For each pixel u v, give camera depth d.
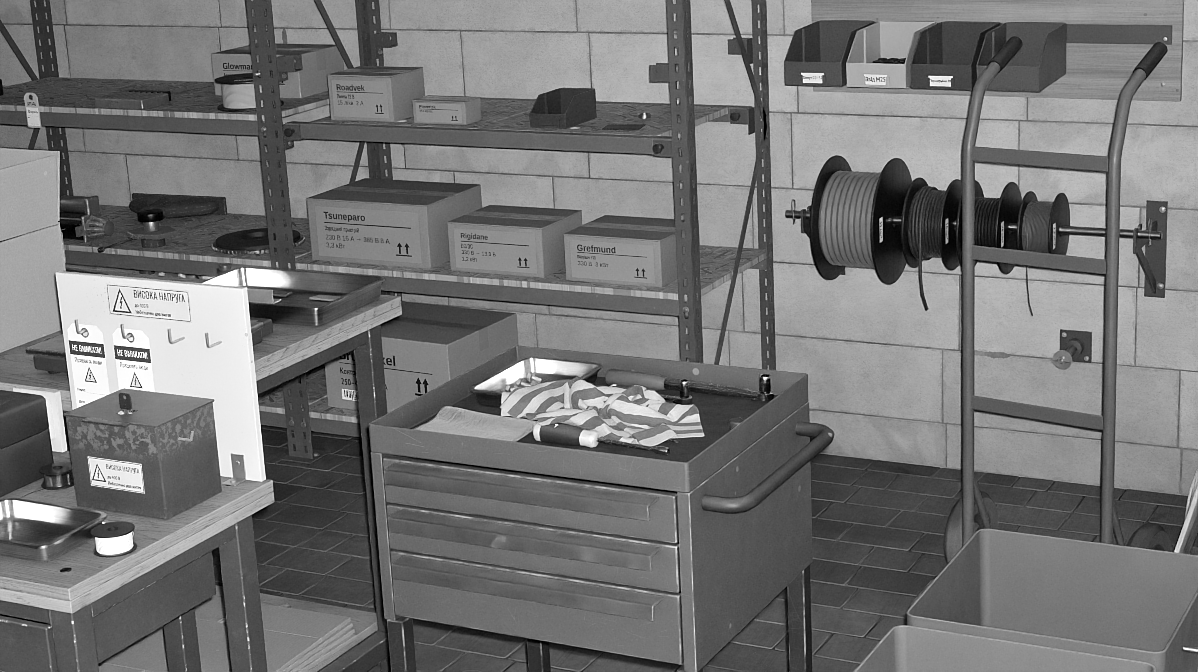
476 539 2.912
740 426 2.907
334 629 3.828
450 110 5.116
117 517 2.888
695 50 5.241
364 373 3.781
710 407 3.118
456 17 5.551
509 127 5.036
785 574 3.115
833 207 4.841
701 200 5.346
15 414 3.004
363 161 5.824
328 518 5.077
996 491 5.030
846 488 5.103
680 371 3.237
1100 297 4.908
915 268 5.114
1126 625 3.360
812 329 5.293
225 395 2.994
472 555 2.966
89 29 6.172
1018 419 5.091
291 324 3.607
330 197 5.357
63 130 6.295
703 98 5.266
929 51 4.796
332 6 5.733
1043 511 4.883
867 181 4.850
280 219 5.360
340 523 5.040
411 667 3.100
